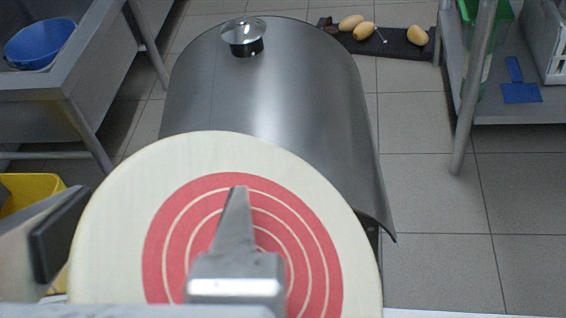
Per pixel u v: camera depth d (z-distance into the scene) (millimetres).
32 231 114
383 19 2059
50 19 1535
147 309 67
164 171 147
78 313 66
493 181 1428
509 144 1514
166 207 141
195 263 82
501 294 1197
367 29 1901
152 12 1879
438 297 1214
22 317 65
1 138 1456
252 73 932
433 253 1298
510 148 1503
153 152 148
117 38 1573
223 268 79
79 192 139
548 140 1504
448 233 1332
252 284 75
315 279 153
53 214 124
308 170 175
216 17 2243
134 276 126
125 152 1716
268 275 77
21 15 1663
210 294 75
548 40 1271
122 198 136
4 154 1476
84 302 118
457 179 1450
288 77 931
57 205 127
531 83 1325
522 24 1483
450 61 1436
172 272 132
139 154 146
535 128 1544
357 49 1901
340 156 837
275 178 166
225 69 958
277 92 895
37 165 1730
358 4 2162
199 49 1058
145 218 136
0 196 1248
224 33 948
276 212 159
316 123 865
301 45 1017
